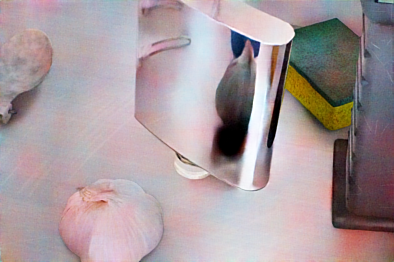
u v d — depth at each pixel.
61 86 0.551
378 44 0.422
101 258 0.418
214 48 0.427
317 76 0.543
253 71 0.424
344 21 0.621
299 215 0.485
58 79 0.557
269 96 0.433
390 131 0.449
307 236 0.474
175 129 0.479
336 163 0.509
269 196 0.494
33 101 0.538
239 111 0.444
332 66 0.552
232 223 0.476
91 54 0.580
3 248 0.447
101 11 0.620
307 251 0.466
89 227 0.417
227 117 0.450
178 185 0.494
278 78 0.427
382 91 0.436
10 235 0.454
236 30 0.413
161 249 0.457
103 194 0.415
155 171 0.501
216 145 0.467
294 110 0.554
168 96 0.468
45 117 0.527
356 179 0.466
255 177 0.472
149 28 0.451
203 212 0.480
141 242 0.424
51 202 0.475
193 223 0.473
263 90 0.430
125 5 0.629
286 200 0.493
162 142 0.494
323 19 0.624
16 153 0.501
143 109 0.492
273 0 0.621
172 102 0.469
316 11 0.620
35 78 0.550
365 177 0.464
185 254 0.456
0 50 0.554
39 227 0.460
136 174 0.497
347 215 0.477
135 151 0.512
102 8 0.623
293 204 0.491
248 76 0.427
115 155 0.508
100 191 0.415
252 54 0.417
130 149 0.513
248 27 0.416
